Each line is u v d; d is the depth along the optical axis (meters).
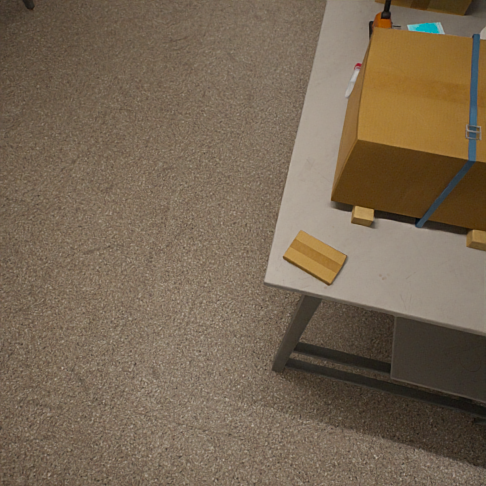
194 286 2.010
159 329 1.920
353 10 1.361
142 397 1.796
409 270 0.983
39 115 2.436
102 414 1.767
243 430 1.747
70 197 2.209
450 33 1.318
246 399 1.798
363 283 0.967
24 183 2.241
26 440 1.725
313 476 1.682
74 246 2.090
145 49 2.676
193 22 2.787
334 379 1.714
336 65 1.259
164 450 1.713
